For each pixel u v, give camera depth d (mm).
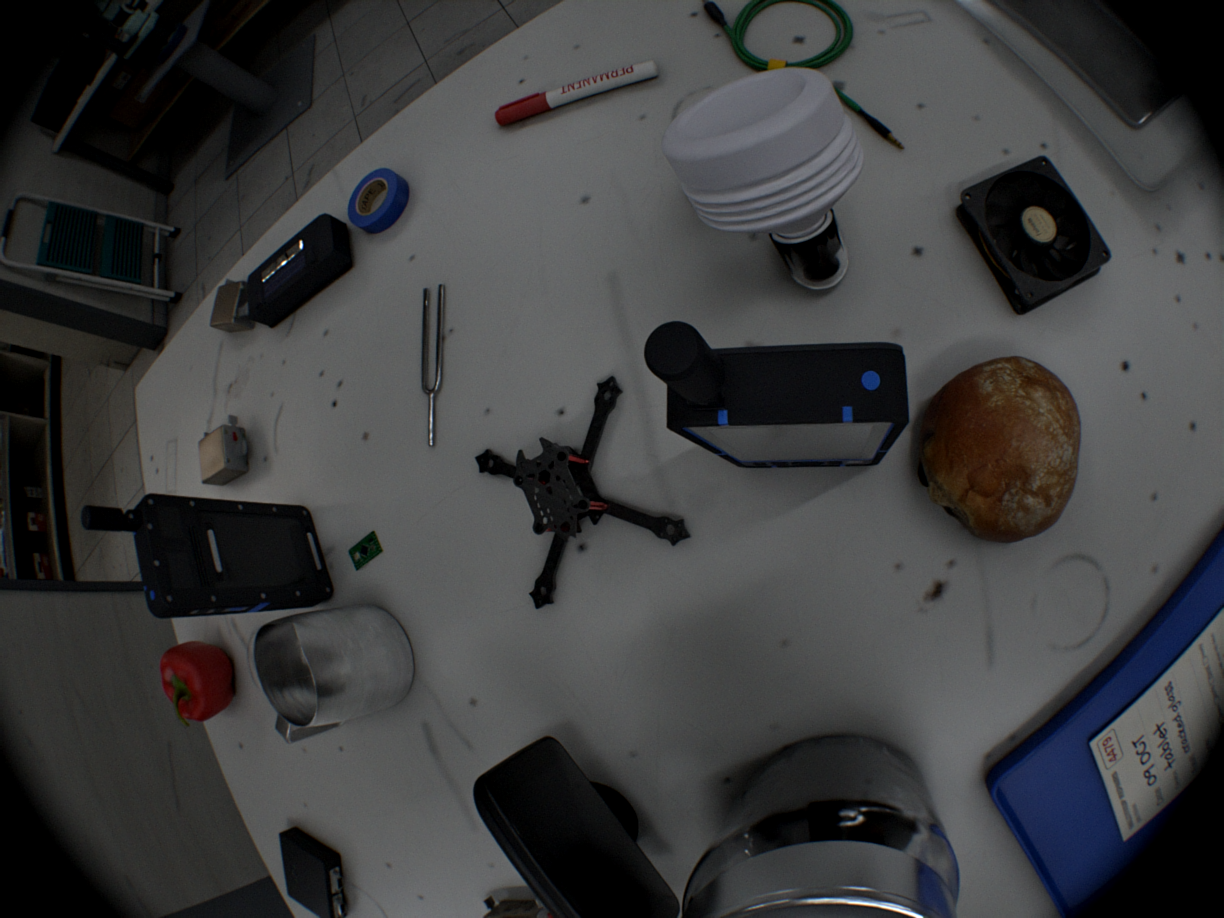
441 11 1658
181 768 1263
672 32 415
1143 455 265
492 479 421
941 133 333
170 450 588
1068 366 292
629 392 392
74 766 938
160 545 325
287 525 451
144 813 1057
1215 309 243
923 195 335
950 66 331
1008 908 248
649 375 389
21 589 1034
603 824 305
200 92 2321
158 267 2049
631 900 266
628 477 386
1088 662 265
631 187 410
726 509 362
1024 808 261
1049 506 249
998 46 316
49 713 951
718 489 365
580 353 408
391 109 1647
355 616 406
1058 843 244
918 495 321
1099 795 239
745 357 197
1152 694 235
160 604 309
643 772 358
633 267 402
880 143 348
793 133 241
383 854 423
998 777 260
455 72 492
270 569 412
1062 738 260
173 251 2082
